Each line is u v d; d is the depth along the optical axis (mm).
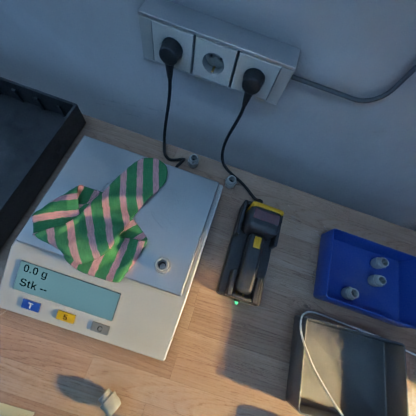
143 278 389
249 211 493
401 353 461
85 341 431
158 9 384
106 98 661
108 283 396
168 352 443
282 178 747
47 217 393
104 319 402
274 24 380
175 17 383
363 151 554
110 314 398
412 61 369
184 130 683
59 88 684
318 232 575
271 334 479
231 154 717
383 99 434
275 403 439
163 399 417
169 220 430
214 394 430
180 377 432
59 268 394
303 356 428
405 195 644
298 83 455
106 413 383
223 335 466
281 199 593
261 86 414
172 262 405
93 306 397
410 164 547
